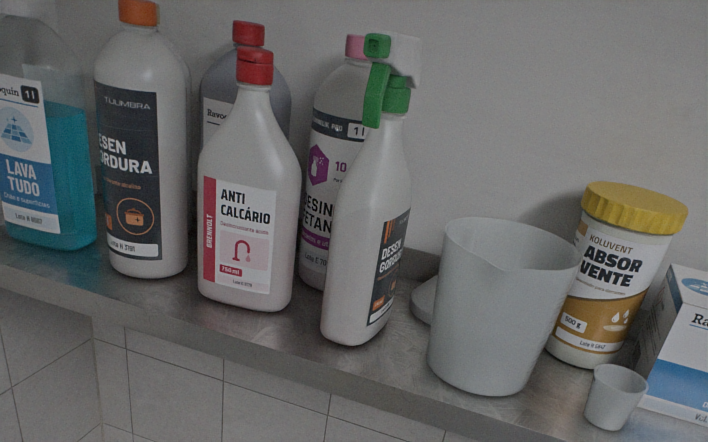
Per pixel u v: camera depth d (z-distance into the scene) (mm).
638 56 583
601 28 582
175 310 608
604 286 584
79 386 1004
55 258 664
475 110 652
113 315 619
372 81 478
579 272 597
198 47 714
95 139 817
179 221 641
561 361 641
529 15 595
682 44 568
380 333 633
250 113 538
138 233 620
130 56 541
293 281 707
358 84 584
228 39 698
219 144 551
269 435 977
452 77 643
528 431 529
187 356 952
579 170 647
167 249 643
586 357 626
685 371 556
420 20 627
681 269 602
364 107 487
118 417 1072
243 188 560
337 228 540
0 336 815
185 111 599
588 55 596
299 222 776
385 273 575
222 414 989
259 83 526
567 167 650
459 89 647
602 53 591
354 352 592
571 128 631
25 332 855
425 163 695
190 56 722
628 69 591
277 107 633
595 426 547
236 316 616
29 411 909
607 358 631
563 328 627
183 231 654
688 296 540
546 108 629
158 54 553
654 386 572
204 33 704
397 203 541
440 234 729
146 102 557
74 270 647
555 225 682
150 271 646
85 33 750
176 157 603
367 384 560
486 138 661
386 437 903
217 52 709
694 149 605
